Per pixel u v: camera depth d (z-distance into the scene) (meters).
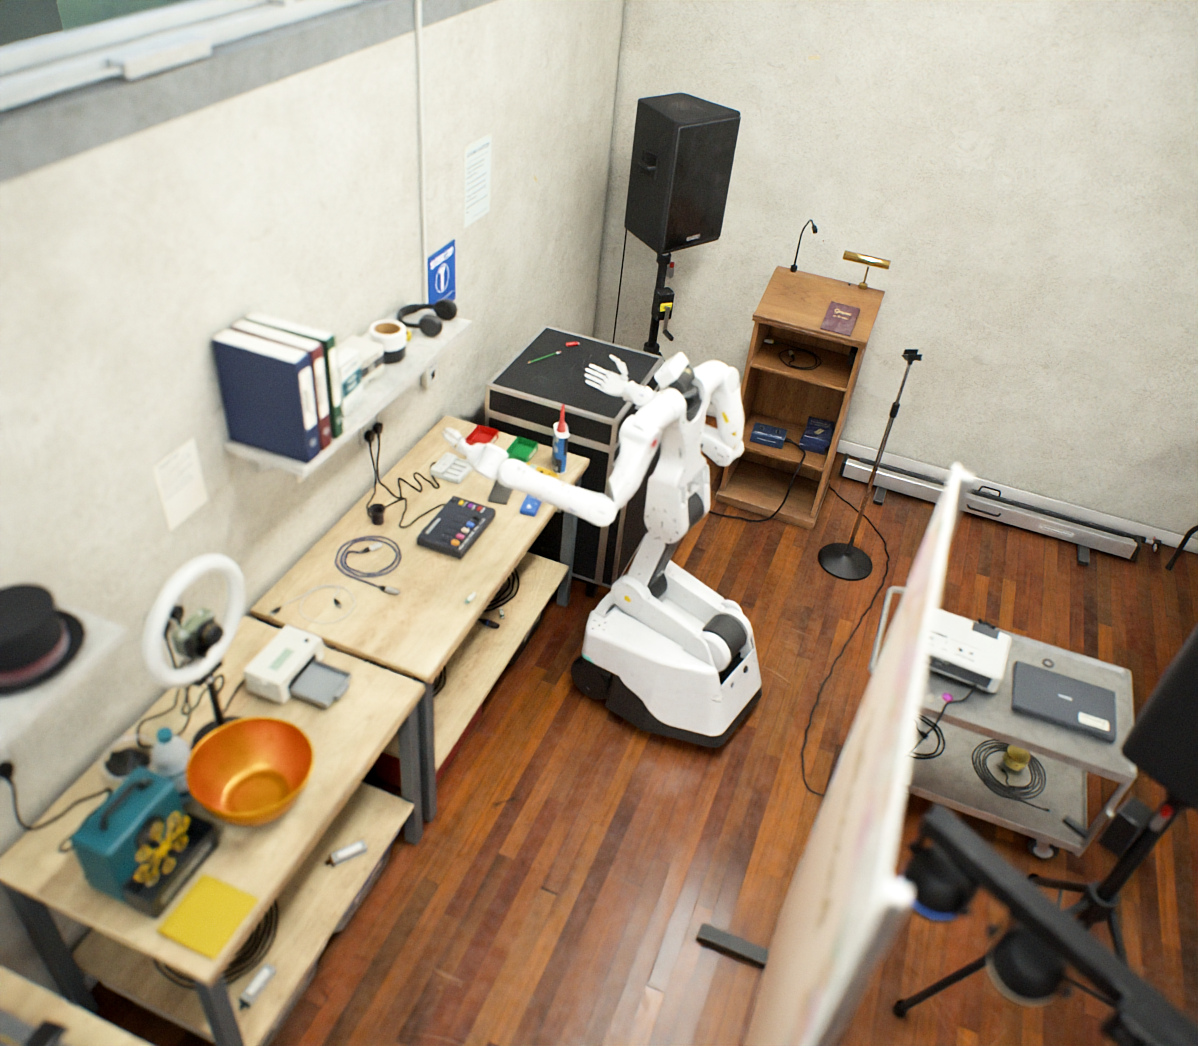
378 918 3.051
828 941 1.464
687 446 3.182
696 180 4.167
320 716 2.700
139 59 2.027
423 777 3.180
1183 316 4.294
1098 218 4.204
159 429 2.401
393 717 2.718
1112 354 4.497
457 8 3.114
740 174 4.681
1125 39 3.816
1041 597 4.509
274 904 2.809
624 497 2.995
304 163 2.622
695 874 3.259
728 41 4.368
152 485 2.438
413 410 3.671
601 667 3.642
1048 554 4.764
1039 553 4.764
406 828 3.217
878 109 4.292
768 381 4.784
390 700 2.764
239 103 2.325
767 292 4.343
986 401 4.851
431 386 3.754
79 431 2.162
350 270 2.986
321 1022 2.796
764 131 4.527
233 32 2.320
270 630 2.934
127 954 2.664
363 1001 2.851
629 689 3.609
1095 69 3.908
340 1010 2.826
